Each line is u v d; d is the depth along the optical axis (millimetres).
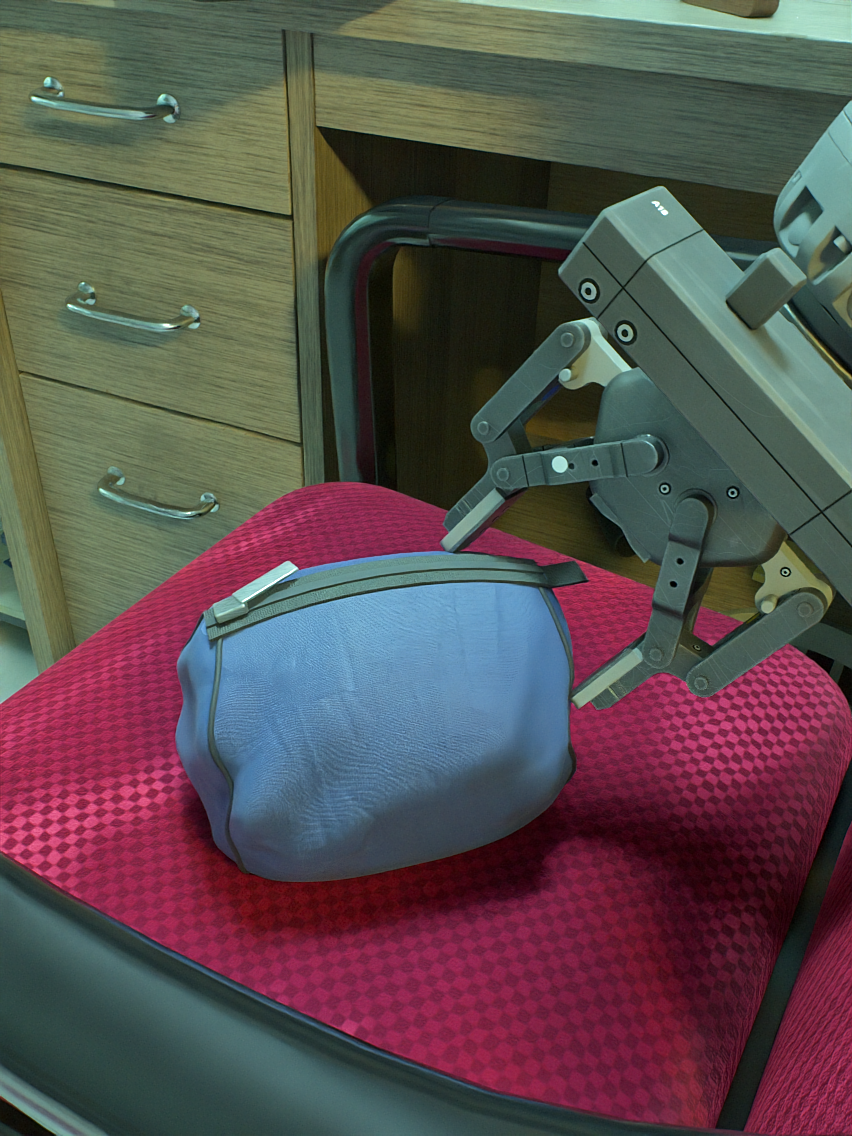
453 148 898
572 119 618
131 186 783
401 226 631
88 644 577
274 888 439
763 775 507
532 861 453
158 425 882
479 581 412
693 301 277
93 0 670
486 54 619
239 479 876
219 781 408
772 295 273
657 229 286
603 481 394
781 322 290
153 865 447
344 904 434
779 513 287
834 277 306
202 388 841
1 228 841
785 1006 467
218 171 732
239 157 720
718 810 484
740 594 1072
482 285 1050
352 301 674
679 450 377
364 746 386
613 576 639
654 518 388
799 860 482
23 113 774
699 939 434
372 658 389
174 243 779
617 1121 166
